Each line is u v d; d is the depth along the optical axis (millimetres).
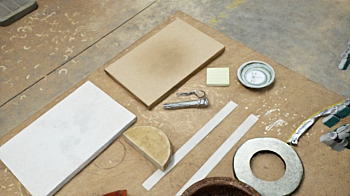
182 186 793
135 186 806
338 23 2288
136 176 821
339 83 1993
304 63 2112
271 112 890
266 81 940
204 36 1064
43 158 858
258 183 761
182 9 2556
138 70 1007
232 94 939
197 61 1003
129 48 1094
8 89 2245
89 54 2367
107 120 908
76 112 936
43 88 2218
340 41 2189
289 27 2316
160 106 940
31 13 2717
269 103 908
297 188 750
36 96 2182
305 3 2444
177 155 841
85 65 2306
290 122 866
